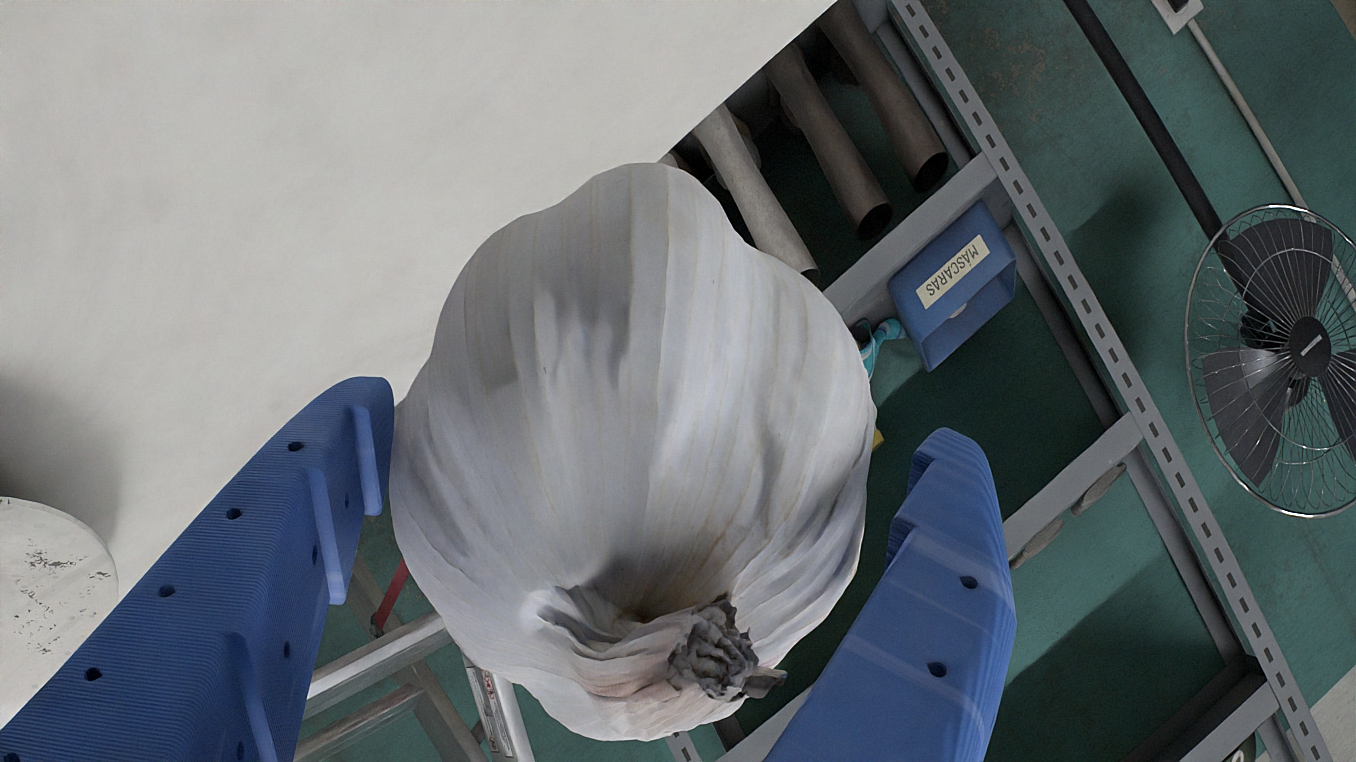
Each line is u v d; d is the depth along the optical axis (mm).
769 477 106
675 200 109
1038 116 2152
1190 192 1760
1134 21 2115
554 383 102
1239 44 2051
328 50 293
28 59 227
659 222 106
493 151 383
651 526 103
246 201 318
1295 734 1598
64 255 282
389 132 338
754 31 428
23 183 253
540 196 426
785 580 108
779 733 1830
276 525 102
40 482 350
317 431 113
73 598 373
